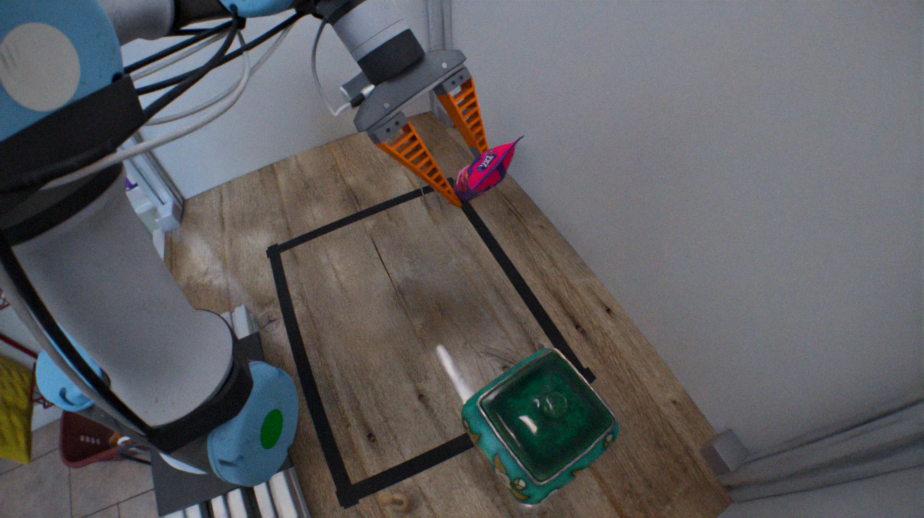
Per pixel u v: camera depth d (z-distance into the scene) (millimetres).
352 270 562
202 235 604
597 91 401
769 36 208
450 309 525
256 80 577
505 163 311
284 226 614
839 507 200
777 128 235
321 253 580
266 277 553
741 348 345
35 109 77
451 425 433
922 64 129
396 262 571
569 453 295
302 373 465
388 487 389
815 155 215
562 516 371
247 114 614
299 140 711
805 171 227
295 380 460
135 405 166
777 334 298
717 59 255
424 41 680
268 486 351
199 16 231
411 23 639
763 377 326
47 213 97
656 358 480
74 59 85
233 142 638
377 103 334
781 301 284
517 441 302
